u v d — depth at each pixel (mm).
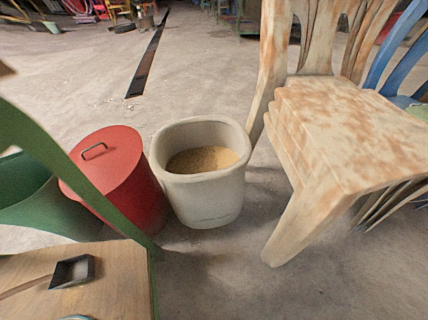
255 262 683
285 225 477
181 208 599
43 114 1440
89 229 679
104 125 1247
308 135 341
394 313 537
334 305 551
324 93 441
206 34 2813
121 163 478
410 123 373
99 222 735
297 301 573
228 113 1272
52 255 496
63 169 227
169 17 4801
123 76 1802
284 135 452
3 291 448
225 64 1839
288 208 466
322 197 315
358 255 658
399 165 288
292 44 2500
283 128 450
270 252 587
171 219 804
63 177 225
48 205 476
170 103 1373
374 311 537
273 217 802
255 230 768
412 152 309
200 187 503
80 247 517
